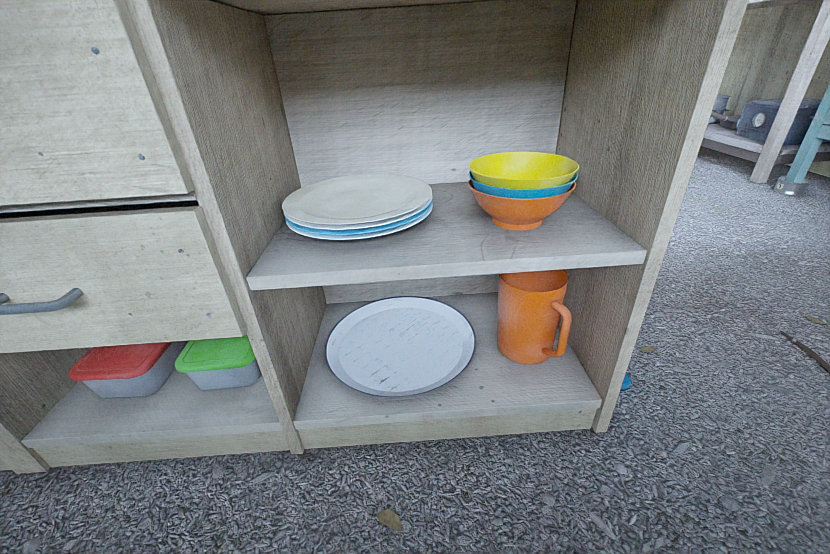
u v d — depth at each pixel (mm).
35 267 460
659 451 666
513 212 544
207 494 646
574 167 561
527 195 519
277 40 670
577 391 683
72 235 440
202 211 447
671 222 485
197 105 418
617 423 722
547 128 767
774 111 1809
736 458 651
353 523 593
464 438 712
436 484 640
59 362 736
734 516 573
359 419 663
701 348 883
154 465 699
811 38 1537
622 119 551
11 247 445
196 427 660
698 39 402
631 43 518
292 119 738
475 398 682
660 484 620
